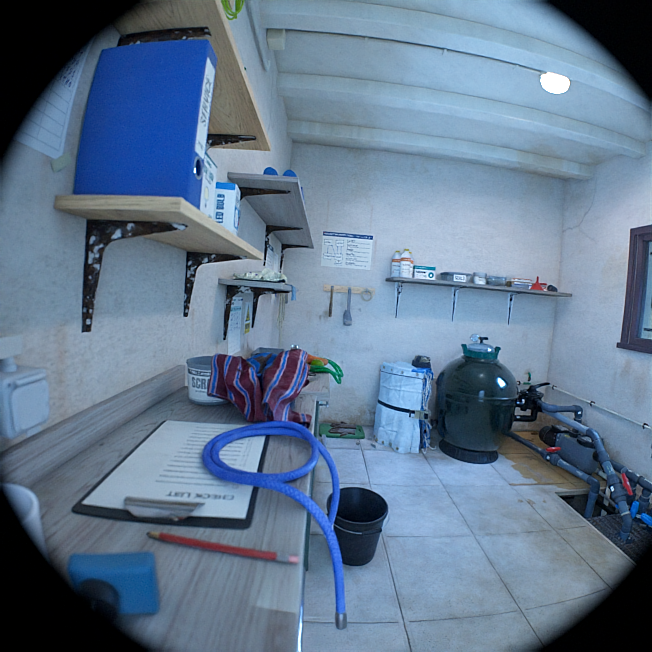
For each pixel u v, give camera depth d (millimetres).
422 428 2652
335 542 422
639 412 2087
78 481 410
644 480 1727
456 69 1733
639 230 2158
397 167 2957
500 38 1364
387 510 1437
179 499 407
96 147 445
